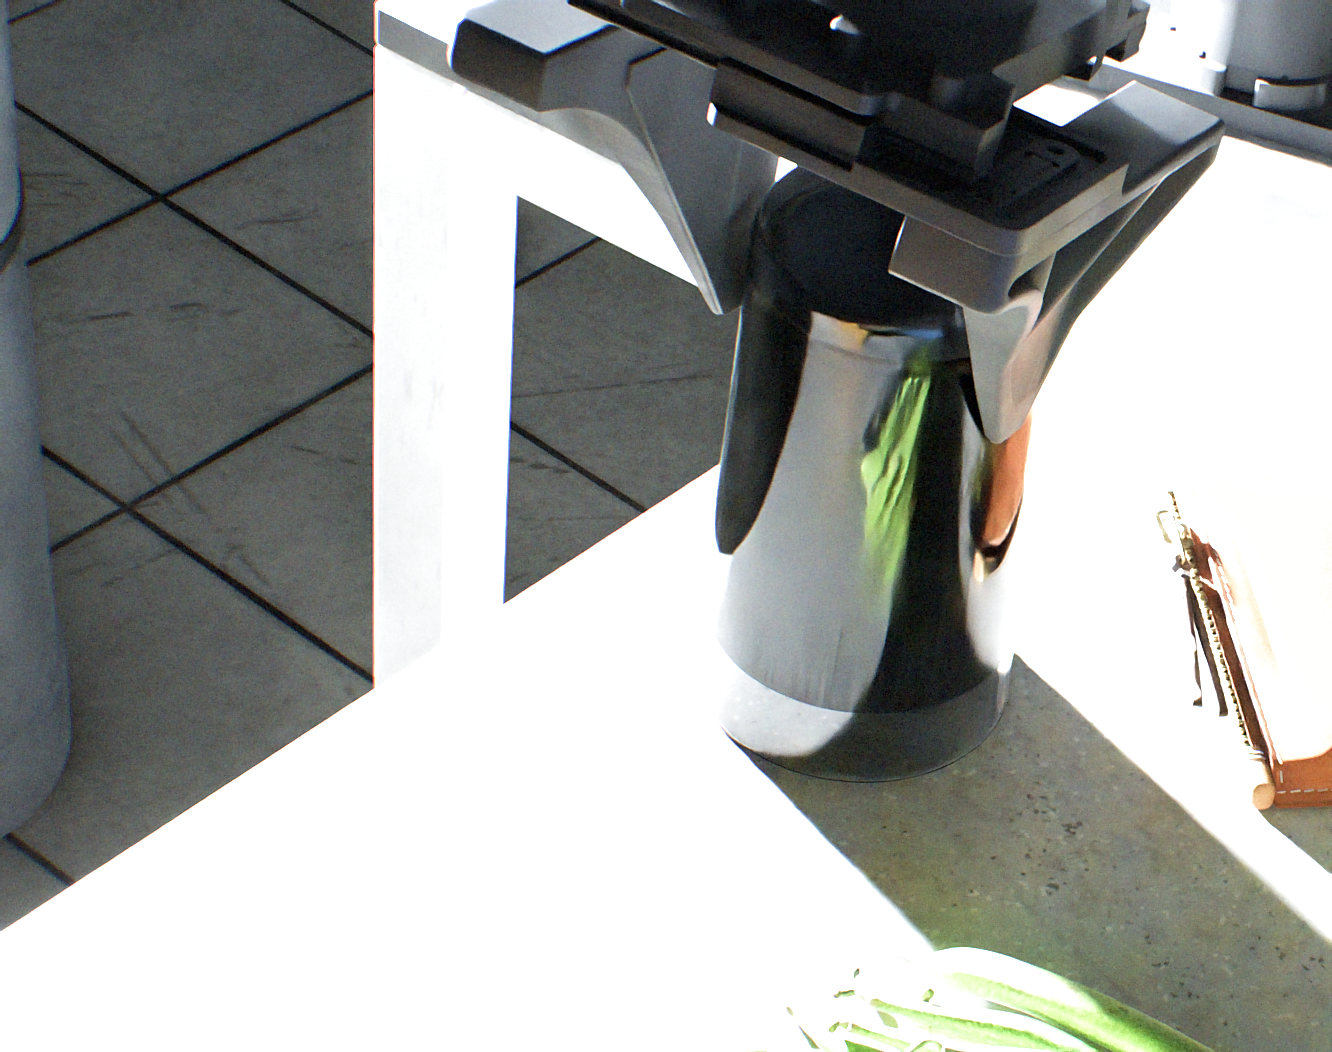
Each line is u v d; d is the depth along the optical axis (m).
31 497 1.702
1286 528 0.842
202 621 1.918
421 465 1.206
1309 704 0.797
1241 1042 0.727
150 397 2.048
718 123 0.608
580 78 0.631
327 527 1.989
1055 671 0.802
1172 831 0.770
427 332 1.168
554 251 2.208
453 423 1.188
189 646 1.902
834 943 0.730
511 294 1.185
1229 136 1.117
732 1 0.608
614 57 0.641
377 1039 0.693
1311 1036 0.731
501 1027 0.700
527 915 0.723
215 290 2.129
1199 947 0.745
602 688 0.776
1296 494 0.852
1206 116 0.682
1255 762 0.781
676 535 0.817
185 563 1.949
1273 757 0.782
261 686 1.888
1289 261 0.934
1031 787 0.773
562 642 0.784
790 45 0.605
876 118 0.603
